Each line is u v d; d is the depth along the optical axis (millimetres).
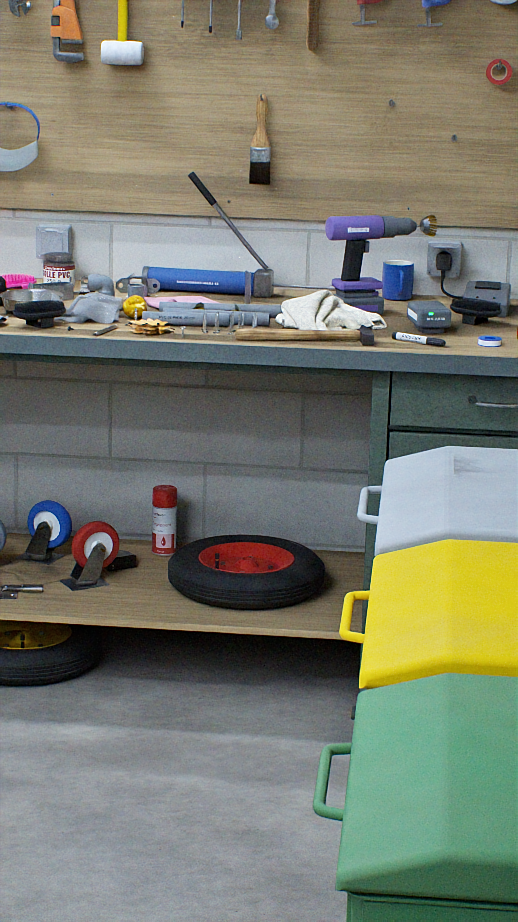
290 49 4815
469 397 4360
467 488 3180
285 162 4891
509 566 2801
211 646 5019
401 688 2390
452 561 2817
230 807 4118
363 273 4969
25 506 5226
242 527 5183
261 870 3850
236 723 4546
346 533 5159
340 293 4662
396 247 4943
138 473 5170
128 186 4945
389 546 2991
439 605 2644
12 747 4383
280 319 4536
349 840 2022
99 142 4923
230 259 4992
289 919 3665
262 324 4522
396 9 4765
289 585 4674
